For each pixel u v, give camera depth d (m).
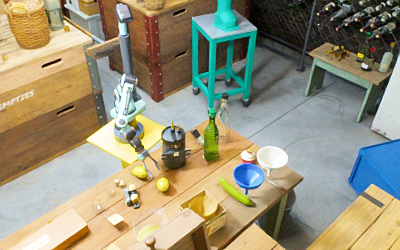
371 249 1.731
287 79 3.803
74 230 1.482
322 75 3.574
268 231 2.011
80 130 2.984
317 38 3.835
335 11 3.627
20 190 2.720
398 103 2.882
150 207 1.620
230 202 1.640
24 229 1.541
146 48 3.217
